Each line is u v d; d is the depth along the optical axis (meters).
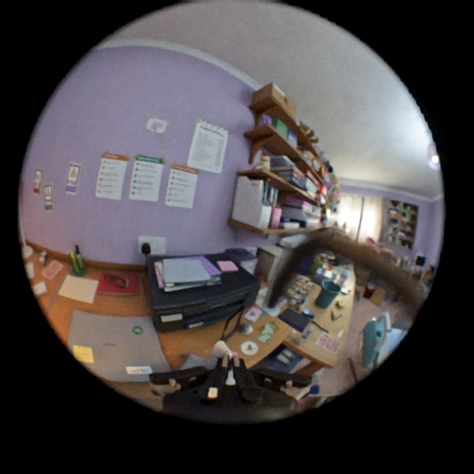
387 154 0.581
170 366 0.107
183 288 0.315
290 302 0.574
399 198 0.914
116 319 0.161
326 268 0.830
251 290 0.411
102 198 0.355
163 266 0.379
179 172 0.567
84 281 0.201
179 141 0.532
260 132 0.665
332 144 1.221
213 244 0.754
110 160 0.347
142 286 0.398
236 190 0.760
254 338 0.267
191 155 0.583
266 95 0.594
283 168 0.762
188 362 0.136
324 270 0.839
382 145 0.549
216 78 0.527
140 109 0.361
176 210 0.592
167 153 0.512
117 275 0.367
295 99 0.759
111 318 0.151
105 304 0.193
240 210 0.711
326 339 0.242
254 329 0.311
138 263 0.495
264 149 0.882
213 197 0.704
